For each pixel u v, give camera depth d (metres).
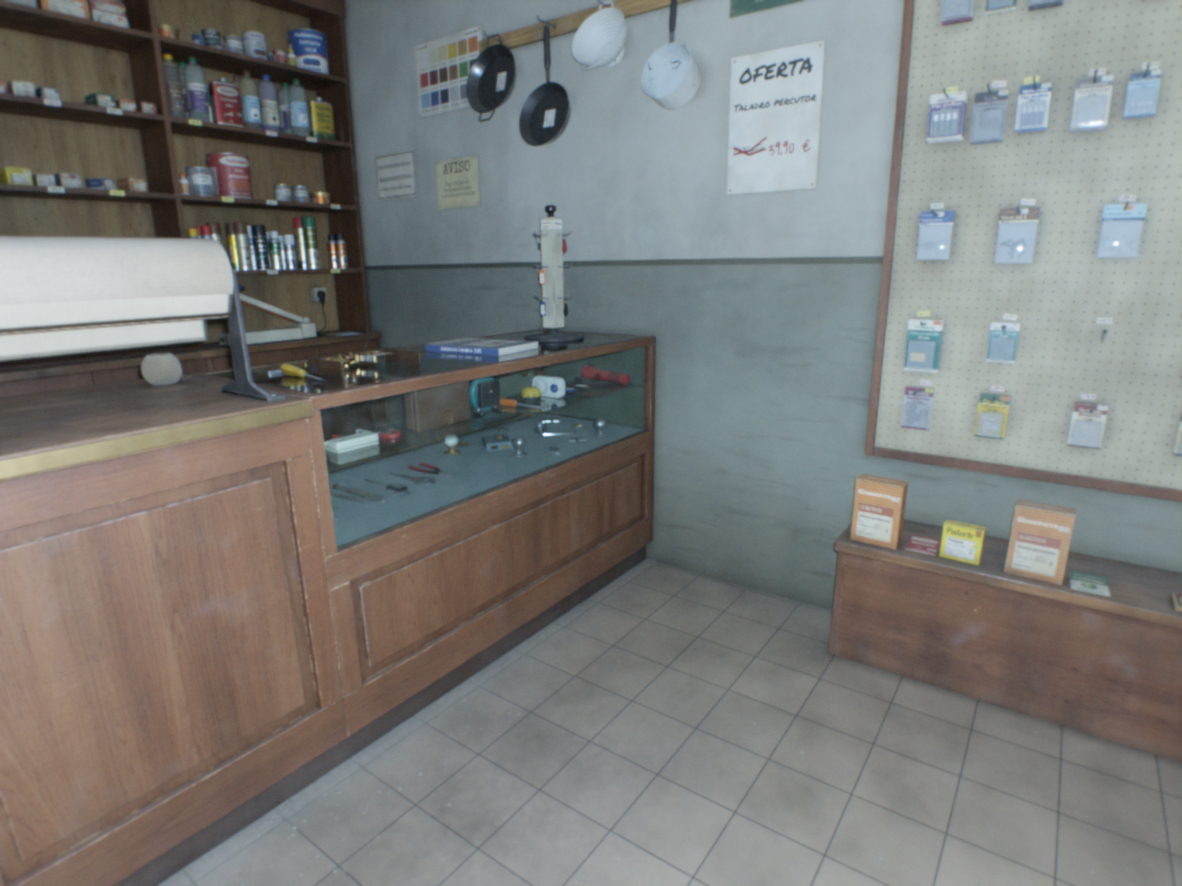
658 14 2.189
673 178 2.288
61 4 2.243
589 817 1.428
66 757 1.082
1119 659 1.571
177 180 2.621
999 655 1.735
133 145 2.688
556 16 2.421
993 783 1.496
